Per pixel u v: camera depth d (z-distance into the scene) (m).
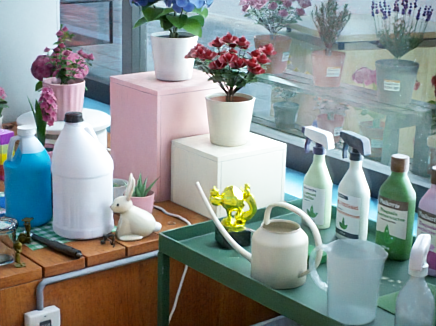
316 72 3.351
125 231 2.442
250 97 2.690
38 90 3.626
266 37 3.641
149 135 2.714
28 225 2.382
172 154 2.710
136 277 2.446
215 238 2.398
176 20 2.723
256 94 7.039
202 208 2.638
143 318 2.491
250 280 2.092
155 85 2.719
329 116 3.678
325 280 2.181
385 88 3.103
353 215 2.376
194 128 2.760
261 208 2.543
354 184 2.366
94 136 2.465
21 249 2.250
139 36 3.626
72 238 2.432
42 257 2.325
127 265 2.419
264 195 2.685
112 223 2.483
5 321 2.236
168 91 2.673
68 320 2.346
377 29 4.299
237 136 2.642
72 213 2.412
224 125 2.626
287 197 2.785
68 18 10.594
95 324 2.400
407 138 4.378
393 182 2.270
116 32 9.713
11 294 2.229
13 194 2.484
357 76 3.396
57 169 2.399
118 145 2.851
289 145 3.009
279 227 2.213
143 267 2.452
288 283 2.123
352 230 2.387
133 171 2.808
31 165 2.460
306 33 4.320
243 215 2.371
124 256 2.407
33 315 2.249
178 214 2.647
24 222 2.496
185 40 2.736
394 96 3.101
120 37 9.420
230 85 2.604
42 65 3.349
